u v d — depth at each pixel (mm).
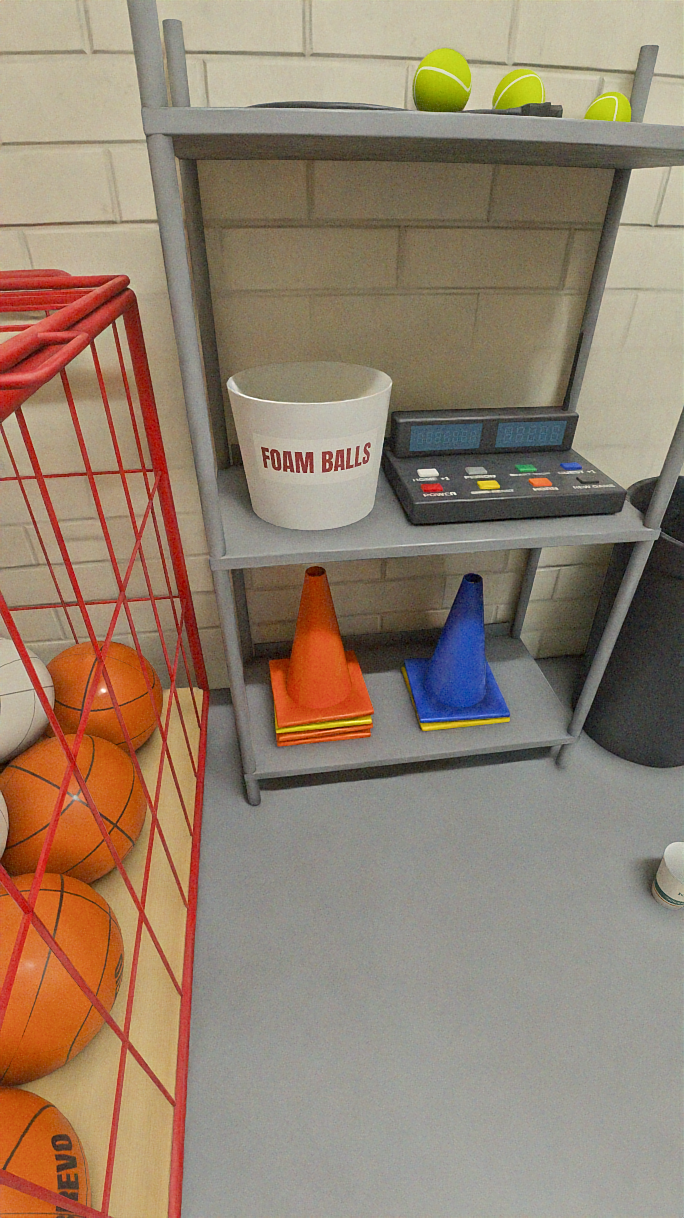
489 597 1414
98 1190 612
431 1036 852
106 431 1043
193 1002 888
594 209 932
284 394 954
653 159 694
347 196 876
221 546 802
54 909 662
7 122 763
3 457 1043
